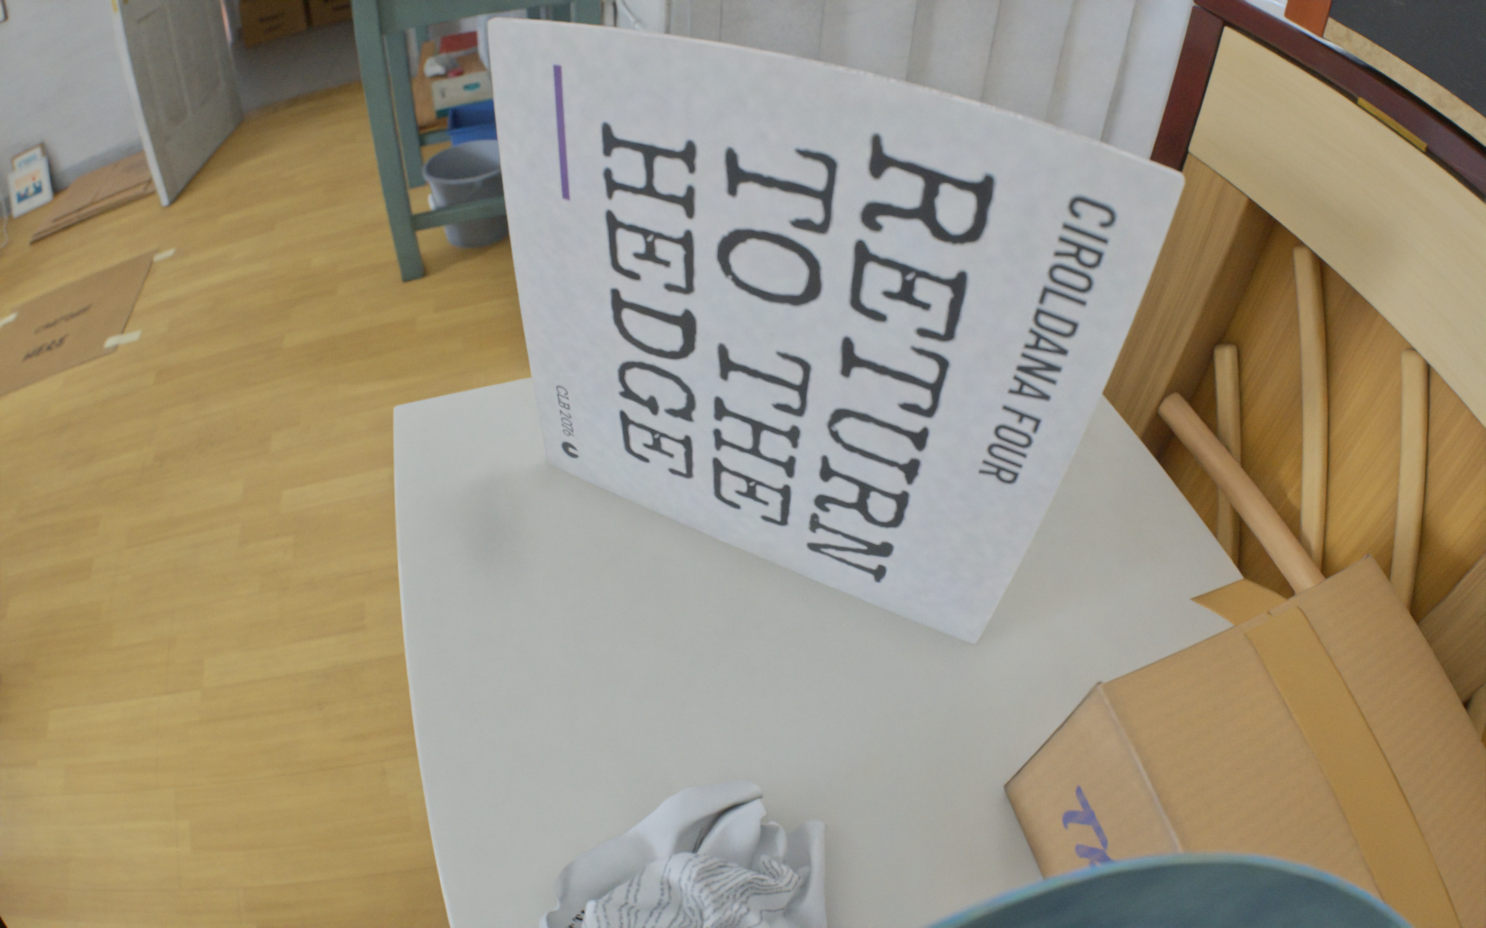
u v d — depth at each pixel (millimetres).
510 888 346
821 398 392
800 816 388
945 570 433
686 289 384
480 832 366
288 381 1666
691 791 357
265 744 1059
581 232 390
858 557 460
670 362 424
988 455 366
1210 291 542
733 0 1236
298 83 3233
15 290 1979
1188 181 531
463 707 417
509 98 350
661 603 478
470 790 382
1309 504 514
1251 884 149
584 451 518
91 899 770
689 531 518
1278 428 554
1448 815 237
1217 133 486
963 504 394
